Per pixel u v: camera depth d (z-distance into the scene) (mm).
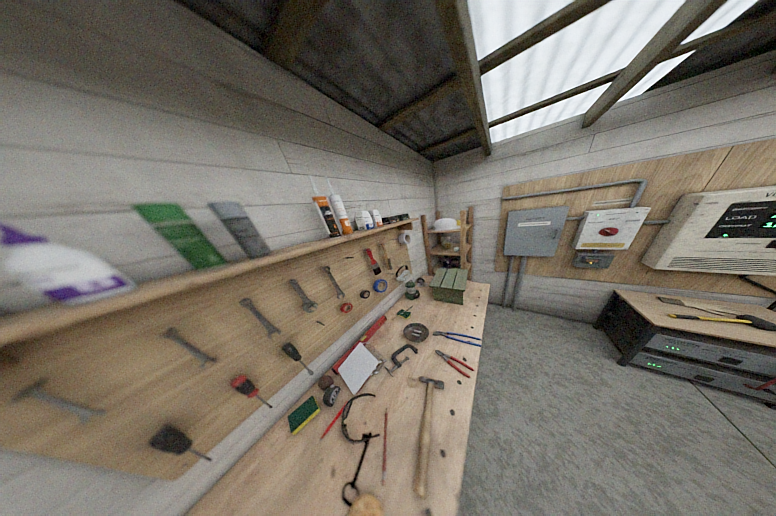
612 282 1306
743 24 541
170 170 354
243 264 363
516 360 1315
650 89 871
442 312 1045
